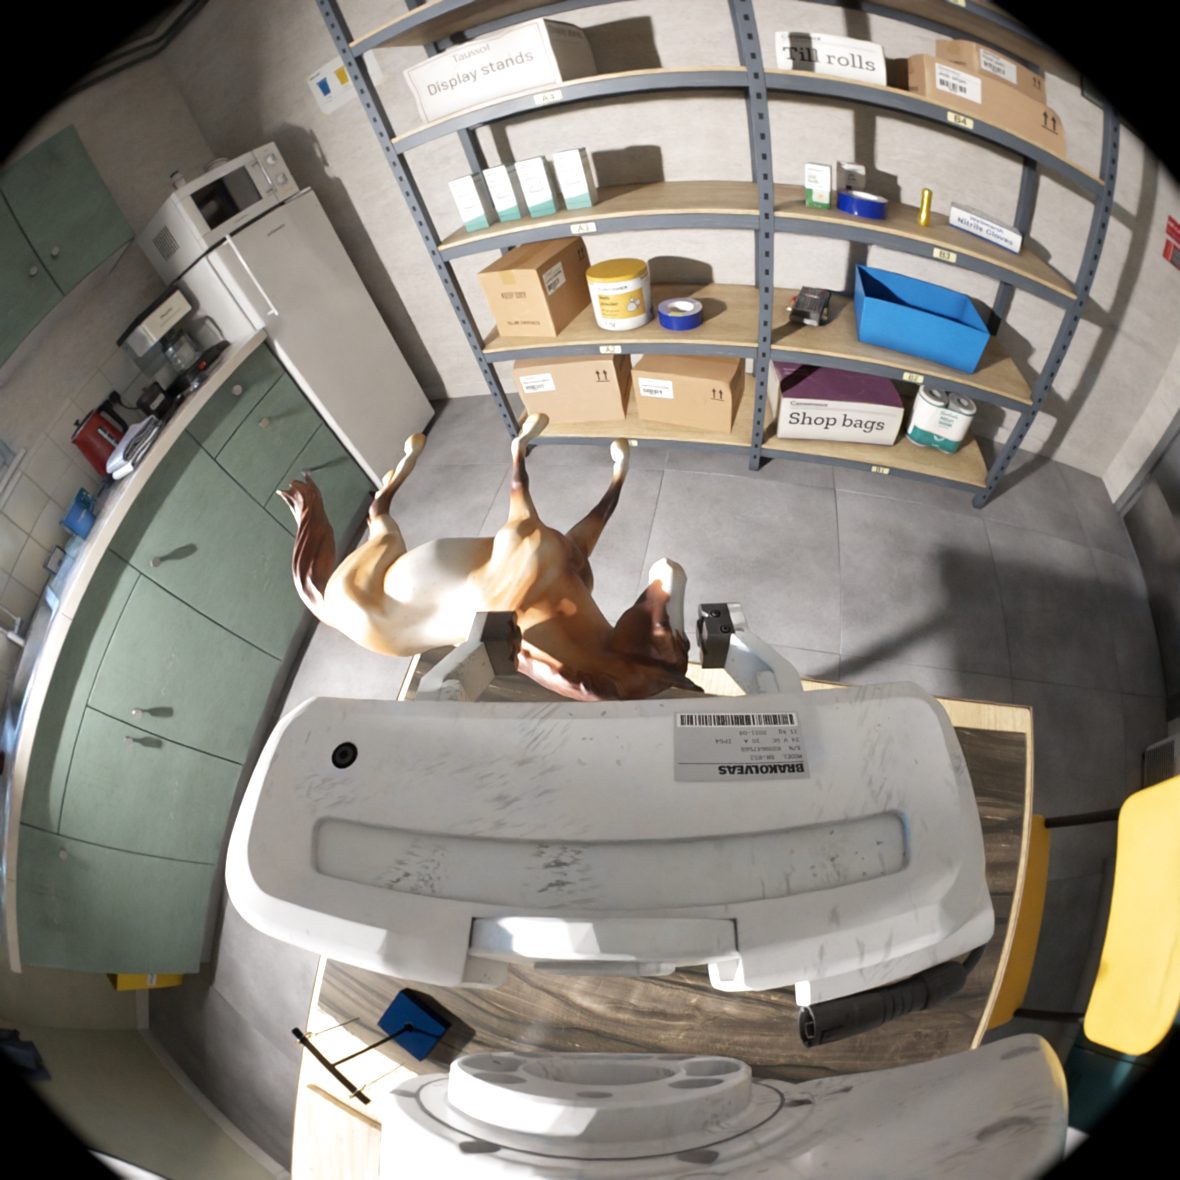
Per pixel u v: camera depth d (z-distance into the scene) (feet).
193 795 3.279
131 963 1.960
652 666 0.473
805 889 0.247
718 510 4.567
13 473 1.851
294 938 0.206
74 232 1.102
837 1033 0.183
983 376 2.710
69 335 2.007
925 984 0.189
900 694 0.342
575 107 2.493
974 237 1.901
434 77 1.680
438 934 0.229
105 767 2.317
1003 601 3.337
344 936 0.208
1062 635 2.956
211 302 2.931
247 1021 2.731
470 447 5.941
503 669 0.514
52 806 1.674
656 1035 0.879
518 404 6.193
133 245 2.236
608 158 2.998
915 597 3.633
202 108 1.612
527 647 0.559
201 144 2.144
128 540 2.542
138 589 2.704
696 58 1.760
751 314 3.589
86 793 2.067
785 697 0.361
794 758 0.315
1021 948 1.092
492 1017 0.976
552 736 0.354
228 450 3.406
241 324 3.239
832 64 1.112
